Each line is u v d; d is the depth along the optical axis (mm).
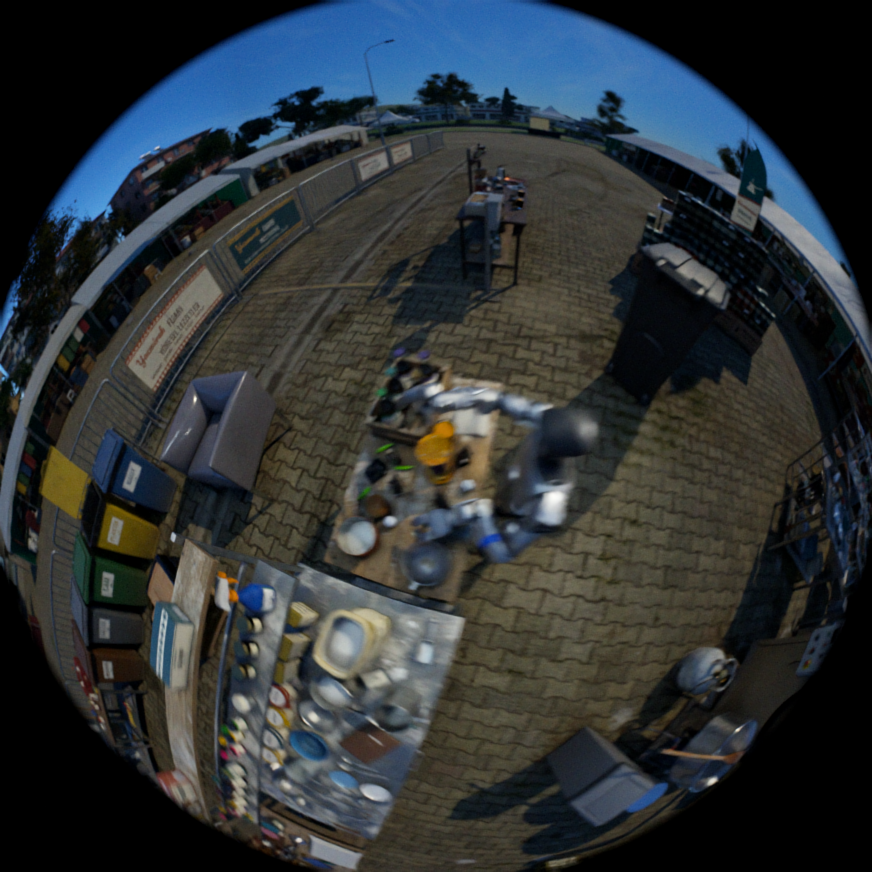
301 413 2338
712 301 984
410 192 4927
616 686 1134
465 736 1129
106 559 1197
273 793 385
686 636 1161
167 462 1494
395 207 4444
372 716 606
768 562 1146
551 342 2417
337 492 1990
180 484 2161
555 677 1268
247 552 1824
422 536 915
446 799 808
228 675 1330
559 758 838
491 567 1666
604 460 1880
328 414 2299
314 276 3417
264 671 565
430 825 614
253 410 1745
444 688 1325
